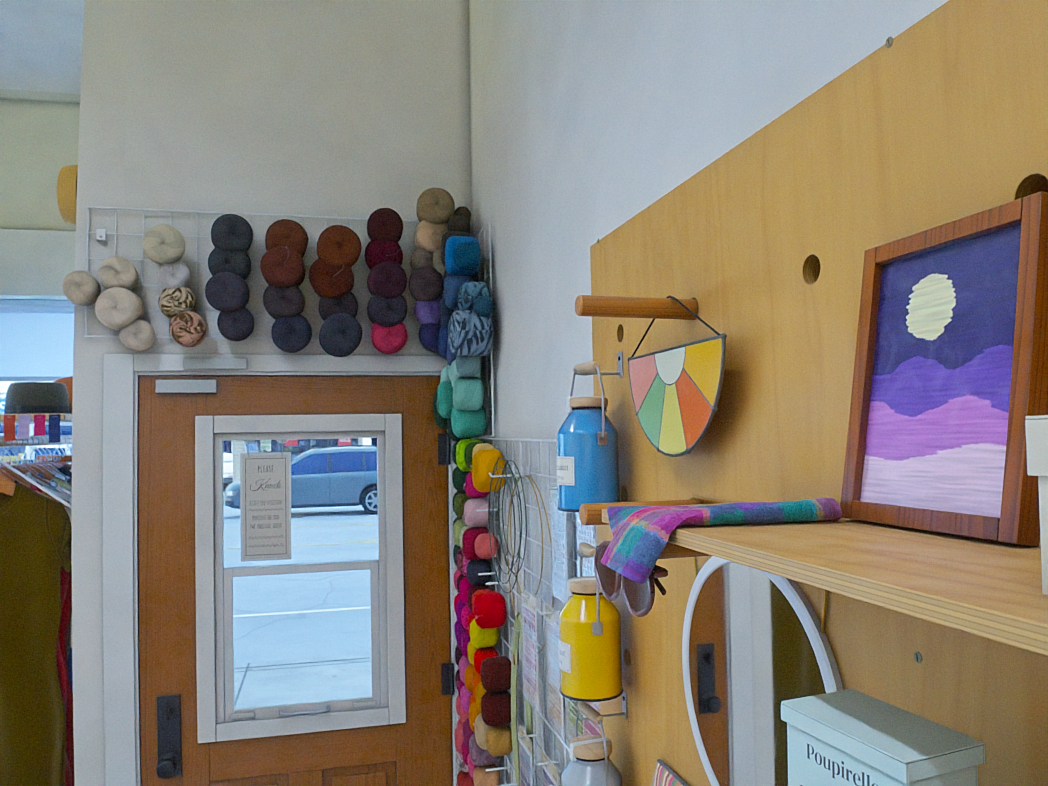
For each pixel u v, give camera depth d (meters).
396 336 2.346
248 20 2.390
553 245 1.658
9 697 2.250
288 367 2.355
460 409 2.182
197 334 2.183
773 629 0.744
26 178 4.076
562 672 1.095
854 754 0.438
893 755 0.411
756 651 0.773
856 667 0.637
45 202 4.095
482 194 2.373
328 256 2.267
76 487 2.193
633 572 0.563
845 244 0.651
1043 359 0.441
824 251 0.679
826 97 0.672
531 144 1.825
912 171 0.574
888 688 0.600
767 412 0.768
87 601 2.184
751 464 0.797
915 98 0.569
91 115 2.257
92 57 2.265
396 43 2.509
